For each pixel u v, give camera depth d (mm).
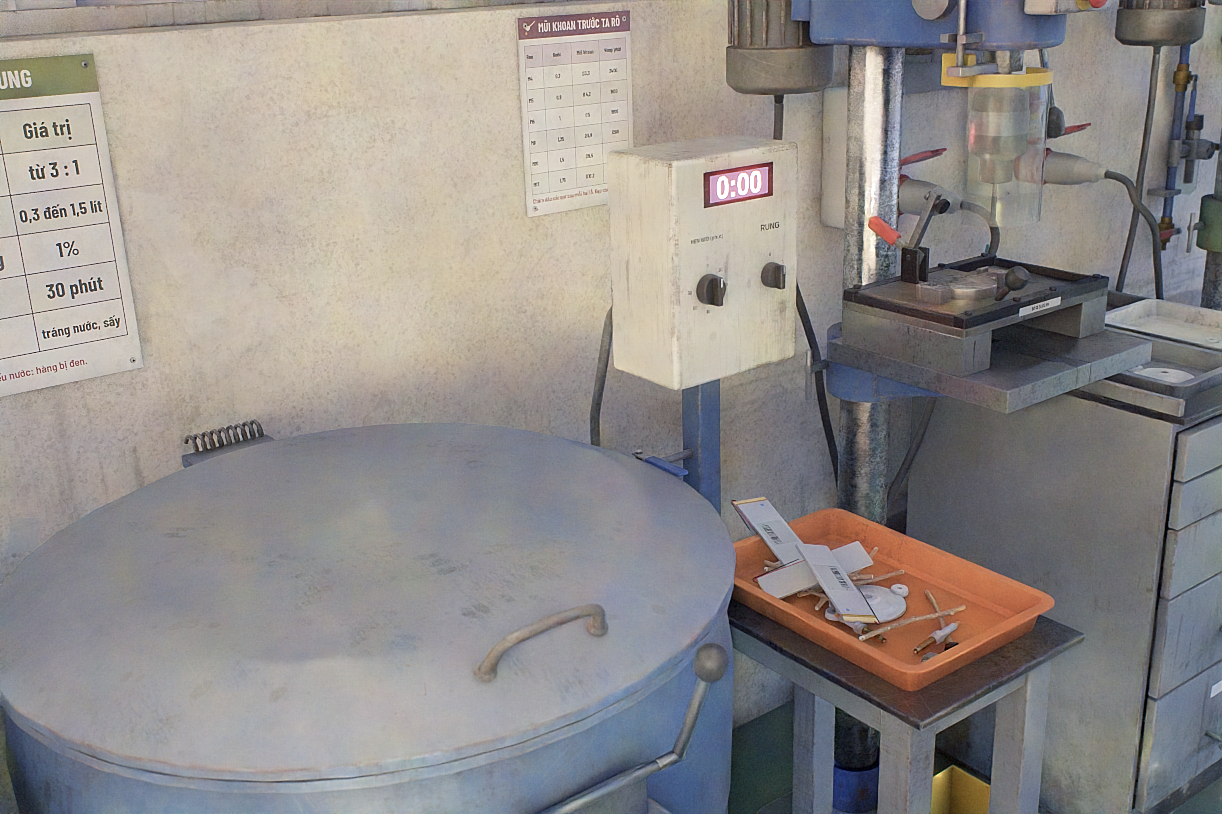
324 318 1856
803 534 1803
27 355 1619
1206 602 2125
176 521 1390
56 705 1130
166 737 1076
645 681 1161
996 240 2190
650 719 1202
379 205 1865
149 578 1267
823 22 1831
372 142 1834
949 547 2368
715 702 1312
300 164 1778
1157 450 1982
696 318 1681
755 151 1673
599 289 2144
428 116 1877
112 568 1295
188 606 1210
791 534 1768
